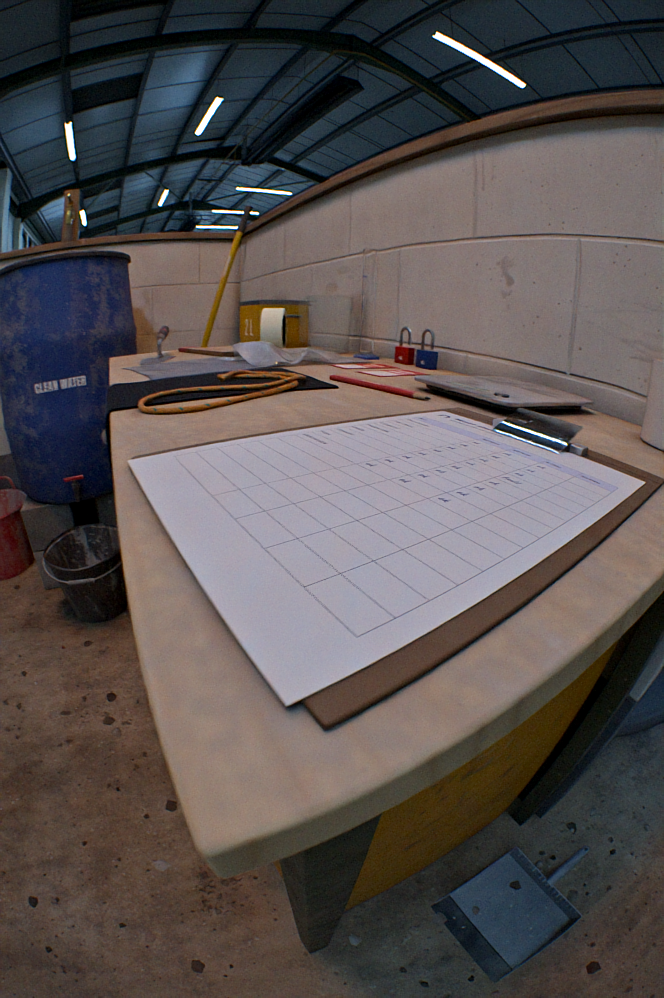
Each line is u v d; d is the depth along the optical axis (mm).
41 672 1048
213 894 566
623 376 477
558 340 559
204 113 6093
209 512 187
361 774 81
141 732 927
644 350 436
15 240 6831
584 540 172
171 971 383
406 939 485
